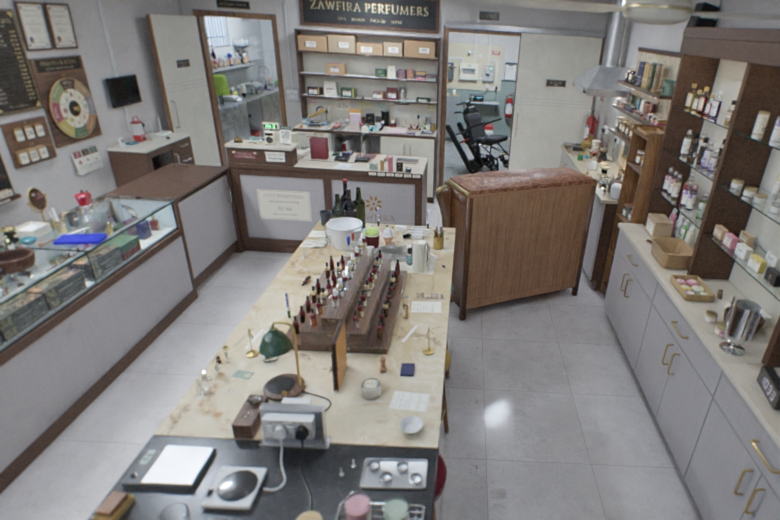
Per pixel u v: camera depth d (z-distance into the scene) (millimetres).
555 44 6280
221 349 2065
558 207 4040
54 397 2720
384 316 2215
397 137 6268
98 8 4829
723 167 2774
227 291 4277
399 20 6200
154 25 5430
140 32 5462
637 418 3161
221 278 4477
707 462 2406
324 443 1631
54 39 4315
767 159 2753
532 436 2968
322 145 4803
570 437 2979
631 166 3994
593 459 2836
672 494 2651
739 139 2704
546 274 4305
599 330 4069
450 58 9847
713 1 3516
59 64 4386
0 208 3917
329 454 1605
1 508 2351
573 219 4170
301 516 1390
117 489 1444
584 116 6675
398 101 6437
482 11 6164
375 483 1511
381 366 1996
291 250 5012
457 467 2728
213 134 6722
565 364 3627
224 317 3915
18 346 2472
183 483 1447
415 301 2511
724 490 2246
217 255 4519
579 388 3393
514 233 3952
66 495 2433
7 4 3883
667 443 2982
